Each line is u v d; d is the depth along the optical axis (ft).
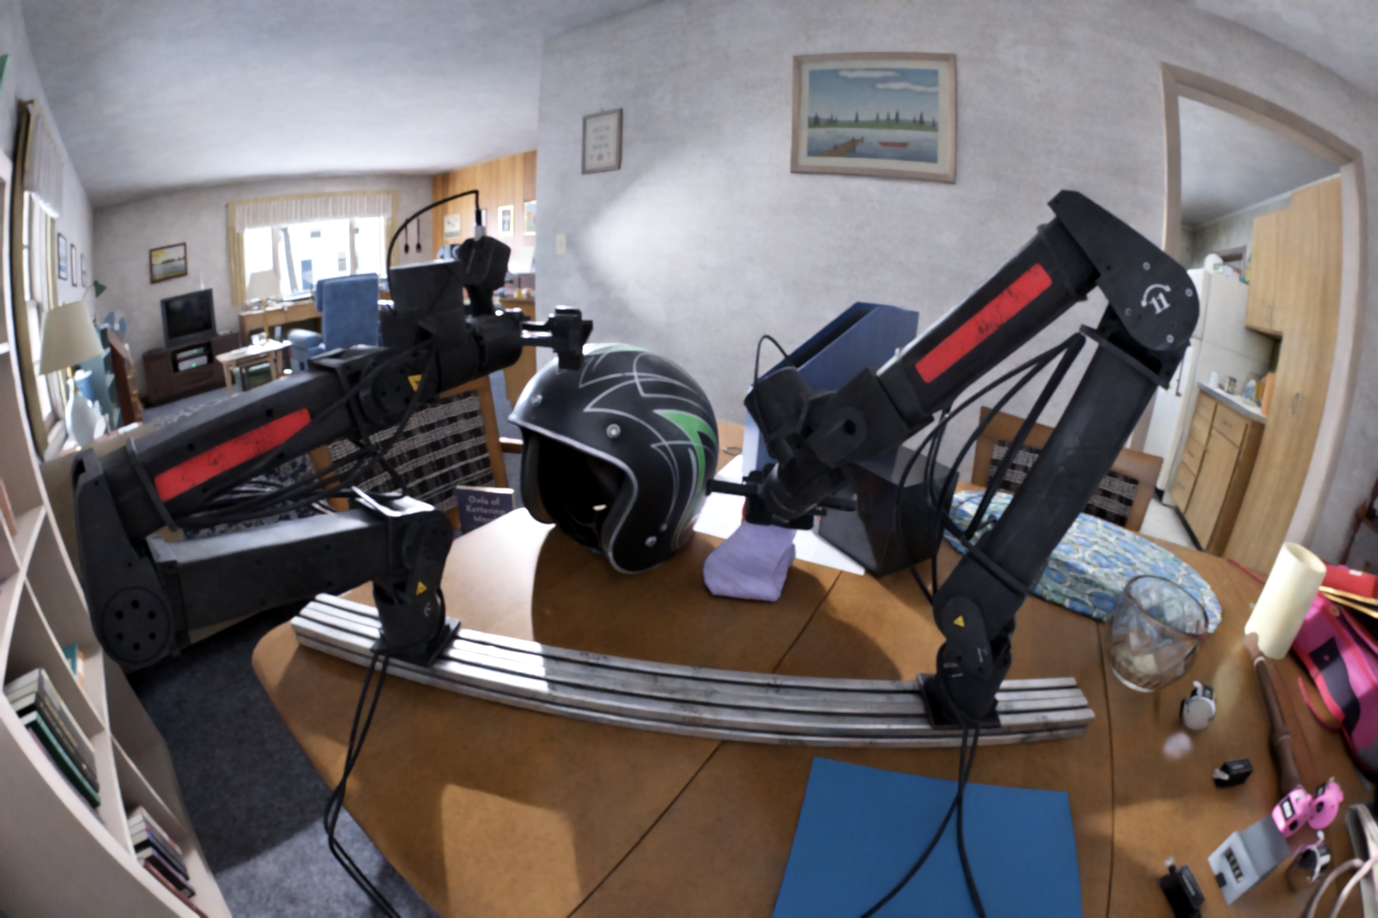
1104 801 0.992
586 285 8.748
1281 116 1.877
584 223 8.370
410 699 1.434
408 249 21.986
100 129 4.854
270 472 4.314
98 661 2.216
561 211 8.588
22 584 1.281
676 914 0.897
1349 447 2.372
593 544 2.311
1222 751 0.970
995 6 3.741
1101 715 1.301
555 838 1.067
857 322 2.921
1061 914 0.707
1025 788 1.114
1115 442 0.848
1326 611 1.083
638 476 1.890
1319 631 1.083
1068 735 1.240
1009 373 0.935
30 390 3.367
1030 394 5.205
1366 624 0.785
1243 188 5.770
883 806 1.117
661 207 7.420
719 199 6.839
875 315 2.652
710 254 7.206
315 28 5.216
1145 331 0.713
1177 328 0.657
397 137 13.544
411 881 0.899
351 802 1.057
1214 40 2.101
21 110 1.766
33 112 1.969
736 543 2.163
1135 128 3.375
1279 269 4.524
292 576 1.037
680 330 7.906
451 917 0.832
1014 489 3.444
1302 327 3.513
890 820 1.074
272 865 2.429
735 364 7.524
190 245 13.692
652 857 1.037
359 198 18.888
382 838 0.982
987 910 0.784
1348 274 1.958
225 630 4.628
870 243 5.844
